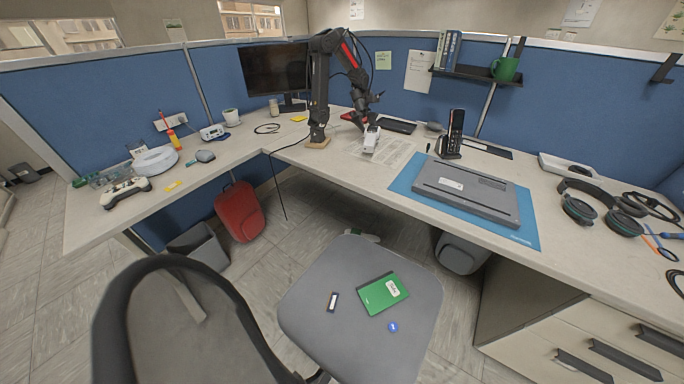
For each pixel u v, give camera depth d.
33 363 0.667
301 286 0.631
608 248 0.388
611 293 0.306
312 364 0.776
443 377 0.719
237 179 1.409
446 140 0.716
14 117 0.485
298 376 0.301
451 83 0.893
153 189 0.600
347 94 1.284
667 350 0.285
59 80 0.544
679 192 0.502
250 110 1.292
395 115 1.172
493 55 0.729
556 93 0.664
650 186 0.600
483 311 0.864
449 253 1.037
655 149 0.548
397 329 0.520
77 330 0.794
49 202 1.632
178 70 0.853
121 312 0.123
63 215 1.478
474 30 3.165
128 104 0.739
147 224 0.969
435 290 0.610
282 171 1.789
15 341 0.722
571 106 0.653
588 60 0.558
